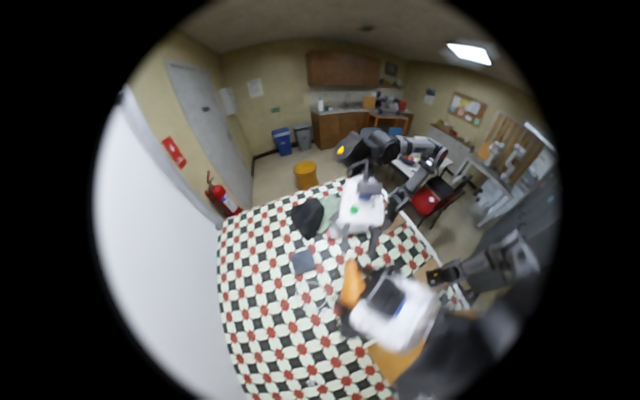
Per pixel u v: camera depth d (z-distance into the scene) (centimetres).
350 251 55.4
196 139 72.7
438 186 142.5
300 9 44.1
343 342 31.0
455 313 6.5
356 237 59.6
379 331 10.3
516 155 54.5
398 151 26.5
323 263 52.3
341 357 27.0
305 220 62.4
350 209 26.6
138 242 12.8
